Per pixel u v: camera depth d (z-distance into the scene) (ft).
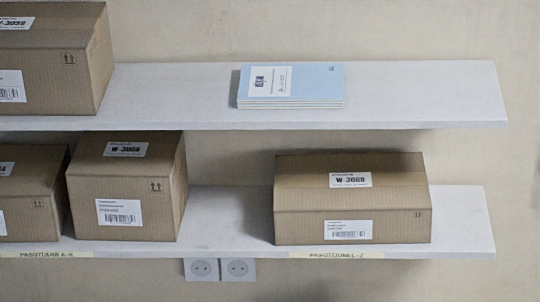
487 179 8.199
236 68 7.639
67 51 6.926
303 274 8.796
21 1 7.624
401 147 8.090
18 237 7.775
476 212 7.877
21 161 7.936
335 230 7.547
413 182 7.678
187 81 7.512
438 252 7.523
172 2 7.559
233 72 7.592
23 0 7.619
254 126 7.059
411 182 7.679
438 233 7.690
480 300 8.832
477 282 8.734
